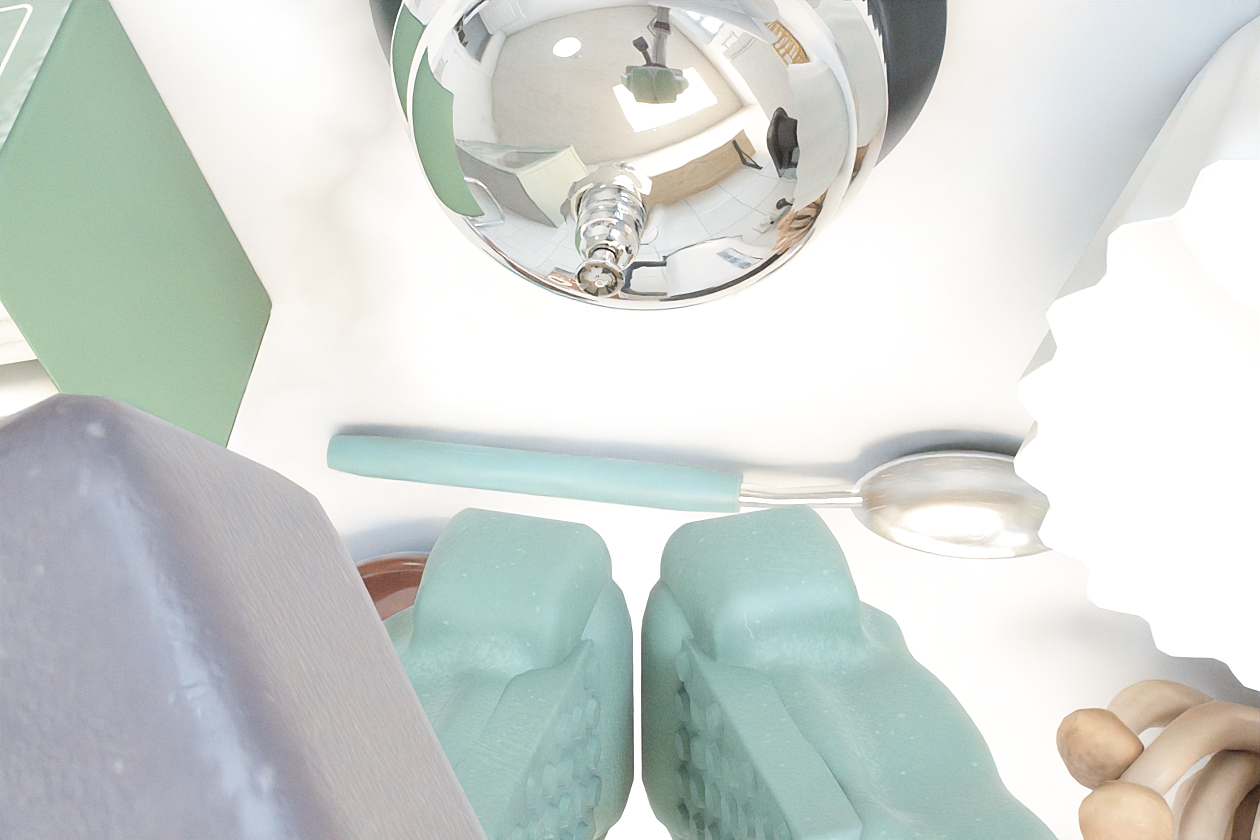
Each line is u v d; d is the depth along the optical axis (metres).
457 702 0.205
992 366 0.410
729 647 0.209
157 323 0.380
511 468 0.431
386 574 0.450
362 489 0.454
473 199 0.338
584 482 0.429
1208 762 0.438
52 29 0.364
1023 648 0.462
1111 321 0.363
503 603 0.209
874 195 0.386
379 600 0.470
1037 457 0.346
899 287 0.400
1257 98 0.315
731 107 0.321
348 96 0.386
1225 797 0.425
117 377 0.367
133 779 0.070
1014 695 0.473
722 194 0.328
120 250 0.372
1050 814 0.499
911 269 0.397
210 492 0.077
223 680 0.071
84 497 0.071
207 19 0.378
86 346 0.359
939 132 0.376
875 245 0.394
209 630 0.071
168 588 0.071
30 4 0.371
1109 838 0.412
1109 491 0.361
